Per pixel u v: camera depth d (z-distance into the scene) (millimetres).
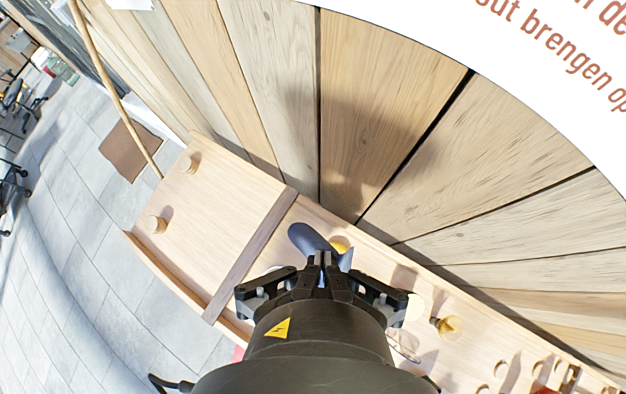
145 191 1458
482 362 488
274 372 50
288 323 89
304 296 137
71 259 1321
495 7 83
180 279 578
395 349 468
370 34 157
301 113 330
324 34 180
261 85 316
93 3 290
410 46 147
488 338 507
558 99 98
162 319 1220
